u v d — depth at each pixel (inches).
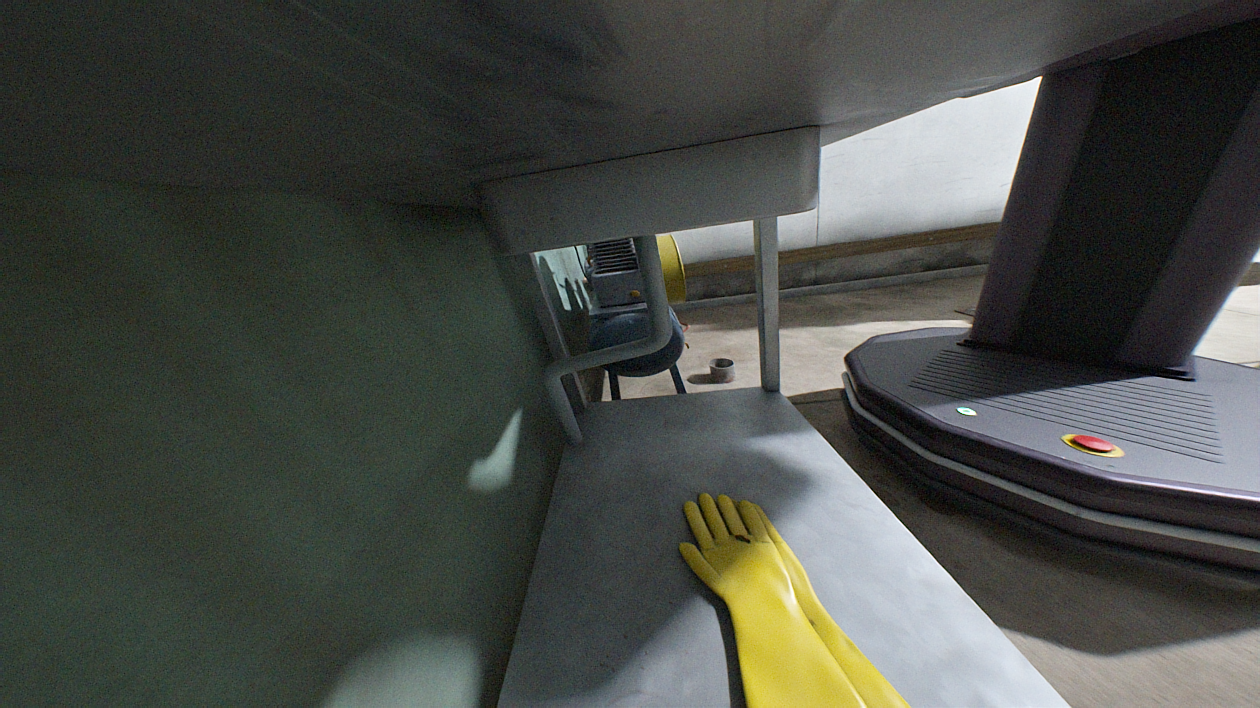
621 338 32.05
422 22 3.11
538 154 9.05
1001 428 19.85
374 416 10.81
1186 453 16.49
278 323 8.59
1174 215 19.49
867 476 26.98
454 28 3.26
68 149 4.57
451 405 14.86
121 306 6.06
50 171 5.22
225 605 6.54
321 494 8.71
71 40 2.69
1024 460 17.92
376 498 10.24
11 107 3.44
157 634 5.66
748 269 72.82
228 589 6.63
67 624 4.89
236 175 6.85
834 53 5.28
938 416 21.60
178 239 7.03
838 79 6.59
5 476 4.68
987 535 21.36
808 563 15.11
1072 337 24.68
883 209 67.19
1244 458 15.85
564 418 23.78
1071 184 21.79
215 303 7.41
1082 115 20.40
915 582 13.80
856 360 30.04
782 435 23.42
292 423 8.40
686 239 71.37
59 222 5.59
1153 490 15.22
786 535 16.50
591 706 11.67
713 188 11.65
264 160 6.21
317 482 8.68
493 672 13.75
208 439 6.81
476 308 19.01
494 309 21.30
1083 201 21.72
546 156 9.44
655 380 47.90
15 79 3.04
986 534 21.43
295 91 3.97
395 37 3.26
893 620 12.72
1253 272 53.26
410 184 10.44
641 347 20.85
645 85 5.41
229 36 2.91
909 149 62.19
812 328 57.66
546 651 13.39
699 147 11.08
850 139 61.78
